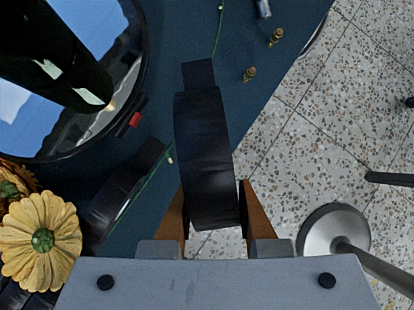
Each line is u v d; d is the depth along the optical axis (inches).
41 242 10.02
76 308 3.40
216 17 13.94
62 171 13.29
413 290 20.44
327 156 35.55
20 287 10.05
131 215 13.53
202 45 13.87
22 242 10.57
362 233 34.56
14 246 10.46
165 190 13.67
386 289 36.13
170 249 4.68
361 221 34.67
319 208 35.32
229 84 13.95
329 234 33.98
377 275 24.98
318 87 35.56
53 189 13.25
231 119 13.94
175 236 5.12
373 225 36.01
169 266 4.01
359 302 3.33
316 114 35.49
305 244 34.07
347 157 35.77
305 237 34.18
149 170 13.32
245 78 13.23
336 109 35.72
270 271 3.87
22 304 9.93
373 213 36.02
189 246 34.11
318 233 34.05
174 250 4.66
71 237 10.32
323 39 35.71
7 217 10.60
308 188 35.31
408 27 36.83
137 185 11.79
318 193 35.41
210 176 5.24
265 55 14.11
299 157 35.25
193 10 13.85
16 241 10.56
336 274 3.74
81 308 3.40
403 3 36.83
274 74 14.13
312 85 35.50
